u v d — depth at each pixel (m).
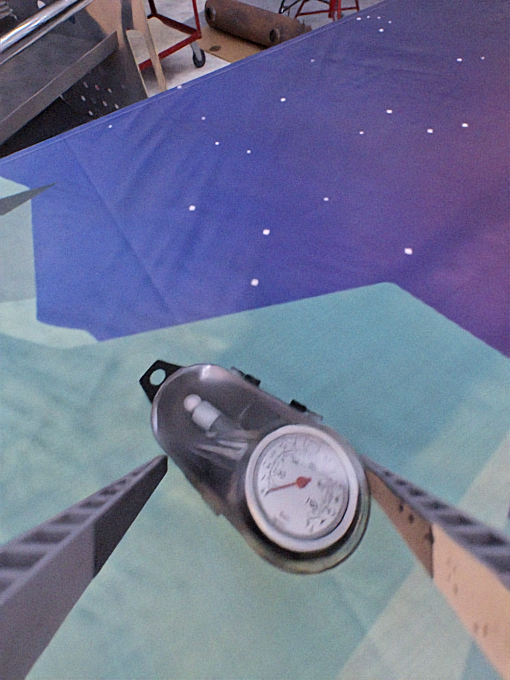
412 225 0.216
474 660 0.121
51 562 0.066
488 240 0.207
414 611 0.128
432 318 0.185
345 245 0.213
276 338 0.185
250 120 0.281
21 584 0.058
